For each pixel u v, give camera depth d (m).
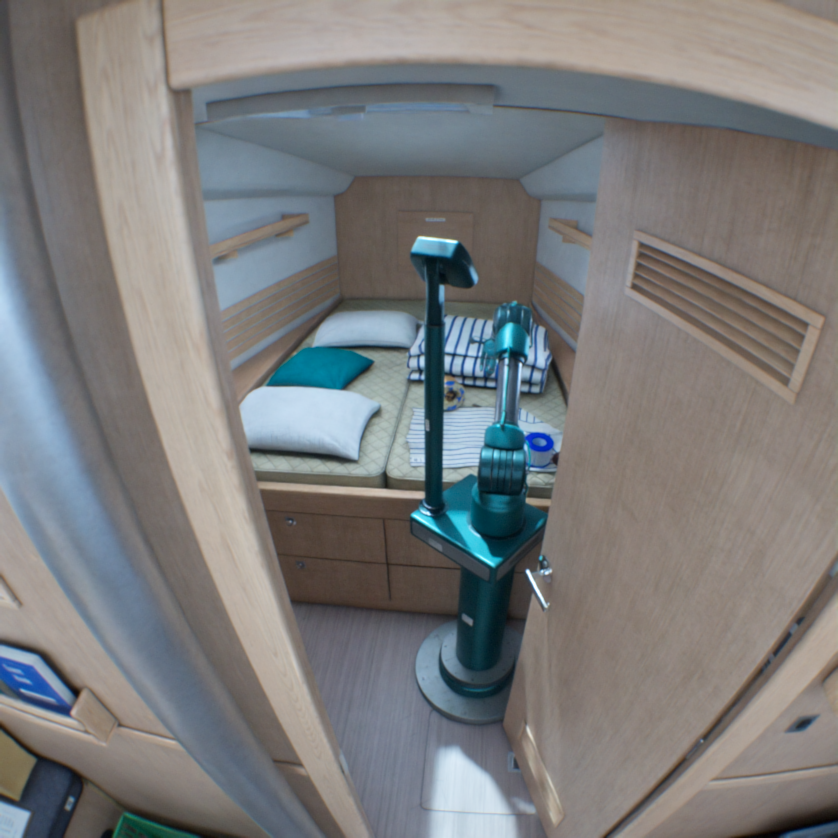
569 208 2.515
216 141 1.678
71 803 1.091
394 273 3.236
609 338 0.790
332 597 2.212
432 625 2.173
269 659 0.554
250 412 1.875
